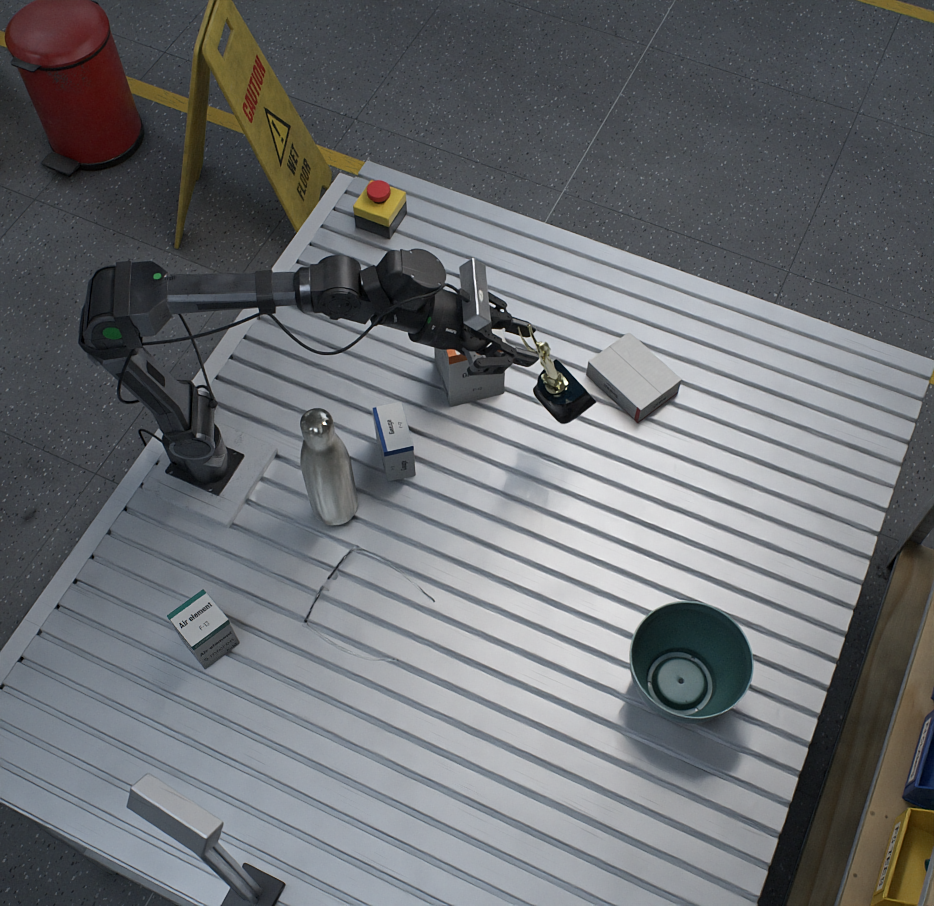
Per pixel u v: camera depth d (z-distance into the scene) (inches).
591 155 122.47
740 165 121.78
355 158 122.24
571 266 77.96
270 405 72.44
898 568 94.90
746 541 67.78
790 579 66.59
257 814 60.45
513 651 64.91
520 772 61.07
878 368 73.85
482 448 70.90
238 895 57.57
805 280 114.19
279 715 62.63
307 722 62.62
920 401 73.17
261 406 72.41
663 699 62.64
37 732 62.12
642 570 66.86
